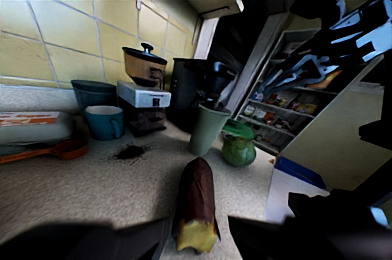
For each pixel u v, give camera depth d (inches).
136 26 13.91
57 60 11.13
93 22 11.41
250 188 9.56
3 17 8.35
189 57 21.92
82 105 11.32
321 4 5.48
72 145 8.94
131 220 5.73
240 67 140.00
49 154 8.14
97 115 9.14
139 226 1.99
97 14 11.30
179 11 16.39
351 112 42.58
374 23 4.17
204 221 4.88
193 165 7.97
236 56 121.09
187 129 16.83
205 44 22.17
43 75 11.03
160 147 11.96
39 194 5.85
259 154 15.73
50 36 10.13
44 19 9.50
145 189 7.39
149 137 13.27
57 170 7.21
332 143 47.45
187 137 15.47
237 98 57.15
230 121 49.82
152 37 15.72
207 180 7.12
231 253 5.45
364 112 40.60
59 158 8.03
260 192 9.41
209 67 12.05
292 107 47.02
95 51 12.62
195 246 4.74
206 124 9.47
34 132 7.42
